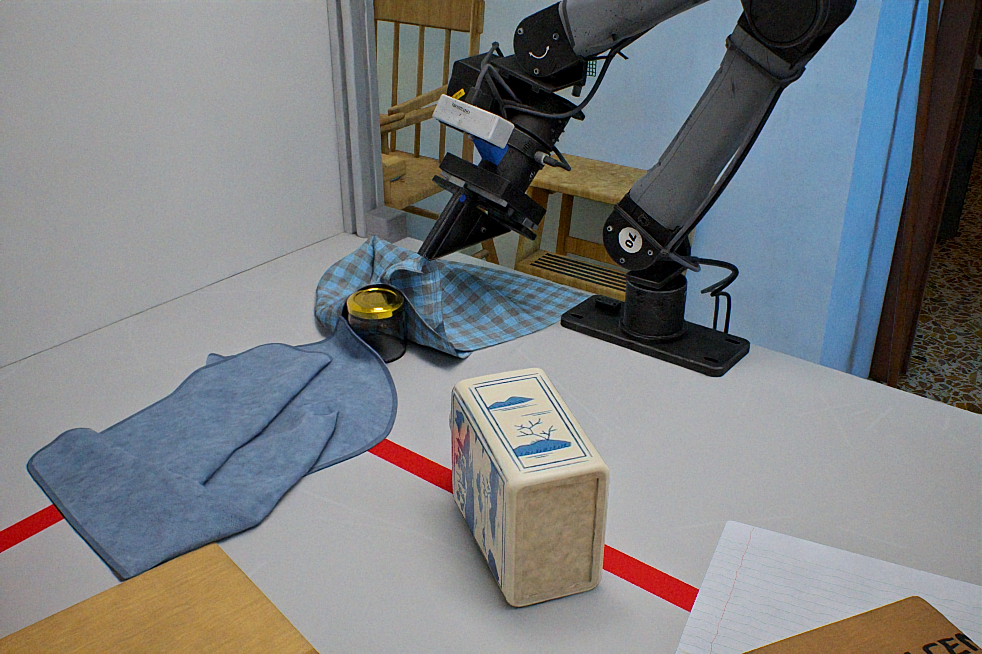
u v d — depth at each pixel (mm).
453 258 1194
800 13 754
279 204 1175
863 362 2495
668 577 680
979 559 696
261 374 927
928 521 735
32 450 824
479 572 686
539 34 928
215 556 696
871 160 2027
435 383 922
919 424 855
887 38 1880
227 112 1078
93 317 1018
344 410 864
